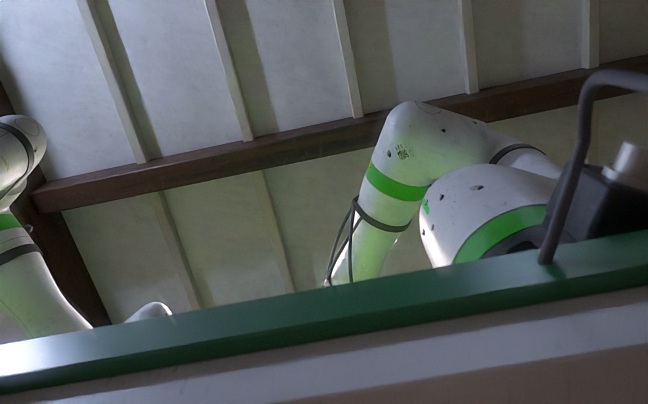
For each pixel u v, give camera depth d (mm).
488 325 220
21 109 2274
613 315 209
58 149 2350
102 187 2237
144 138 2329
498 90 2137
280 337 236
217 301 2694
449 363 203
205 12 2109
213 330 245
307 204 2465
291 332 234
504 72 2210
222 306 265
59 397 236
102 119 2293
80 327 860
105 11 2107
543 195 367
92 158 2368
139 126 2306
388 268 2613
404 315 231
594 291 225
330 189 2433
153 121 2297
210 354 240
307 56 2181
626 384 197
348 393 200
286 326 235
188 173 2211
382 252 931
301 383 210
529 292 226
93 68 2201
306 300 253
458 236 373
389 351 218
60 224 2453
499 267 245
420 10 2106
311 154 2176
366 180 873
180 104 2265
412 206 858
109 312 2723
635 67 2029
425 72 2209
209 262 2597
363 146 2162
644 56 2142
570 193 239
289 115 2286
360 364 214
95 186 2235
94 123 2300
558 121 2299
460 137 786
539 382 197
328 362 219
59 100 2257
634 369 194
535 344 203
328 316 236
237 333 239
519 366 194
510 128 2312
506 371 195
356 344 227
